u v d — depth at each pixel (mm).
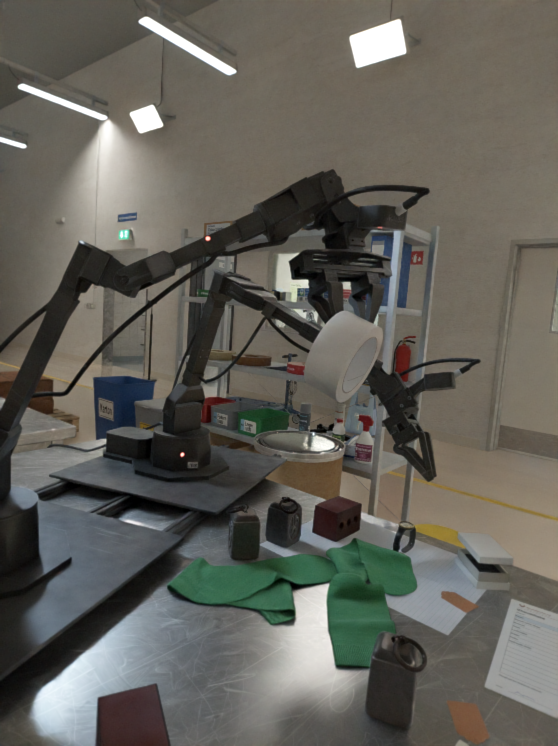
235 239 647
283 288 10027
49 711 457
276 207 660
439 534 2314
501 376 4954
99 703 407
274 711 475
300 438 2333
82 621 588
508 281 4789
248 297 933
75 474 1005
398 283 2202
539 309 4786
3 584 590
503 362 4938
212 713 467
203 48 6426
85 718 452
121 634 570
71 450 1250
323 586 701
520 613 667
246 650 557
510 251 4766
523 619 654
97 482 969
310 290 653
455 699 506
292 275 635
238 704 480
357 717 475
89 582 623
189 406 1085
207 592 658
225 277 956
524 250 4847
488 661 568
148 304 647
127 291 605
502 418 5049
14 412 620
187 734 442
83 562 670
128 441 1111
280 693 498
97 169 9295
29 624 535
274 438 2298
